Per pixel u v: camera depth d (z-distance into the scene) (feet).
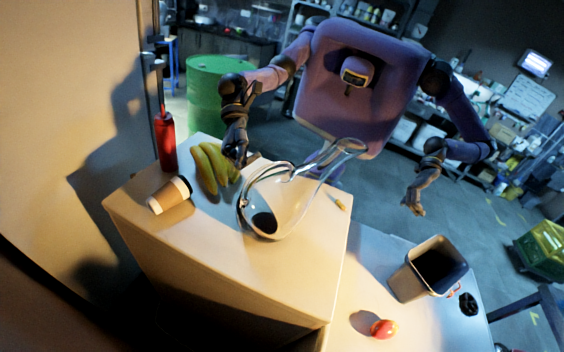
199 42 10.444
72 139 1.714
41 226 1.651
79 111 1.682
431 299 1.832
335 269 1.609
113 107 2.025
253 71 1.726
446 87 2.010
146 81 2.310
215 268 1.403
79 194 1.984
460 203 8.608
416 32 8.008
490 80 8.066
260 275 1.443
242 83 1.514
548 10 6.081
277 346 2.332
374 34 1.974
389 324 1.447
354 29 2.040
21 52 1.072
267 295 1.356
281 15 10.215
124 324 3.078
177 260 1.606
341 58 2.415
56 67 1.341
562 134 8.267
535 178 9.779
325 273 1.566
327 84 2.545
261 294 1.365
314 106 2.701
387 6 8.496
